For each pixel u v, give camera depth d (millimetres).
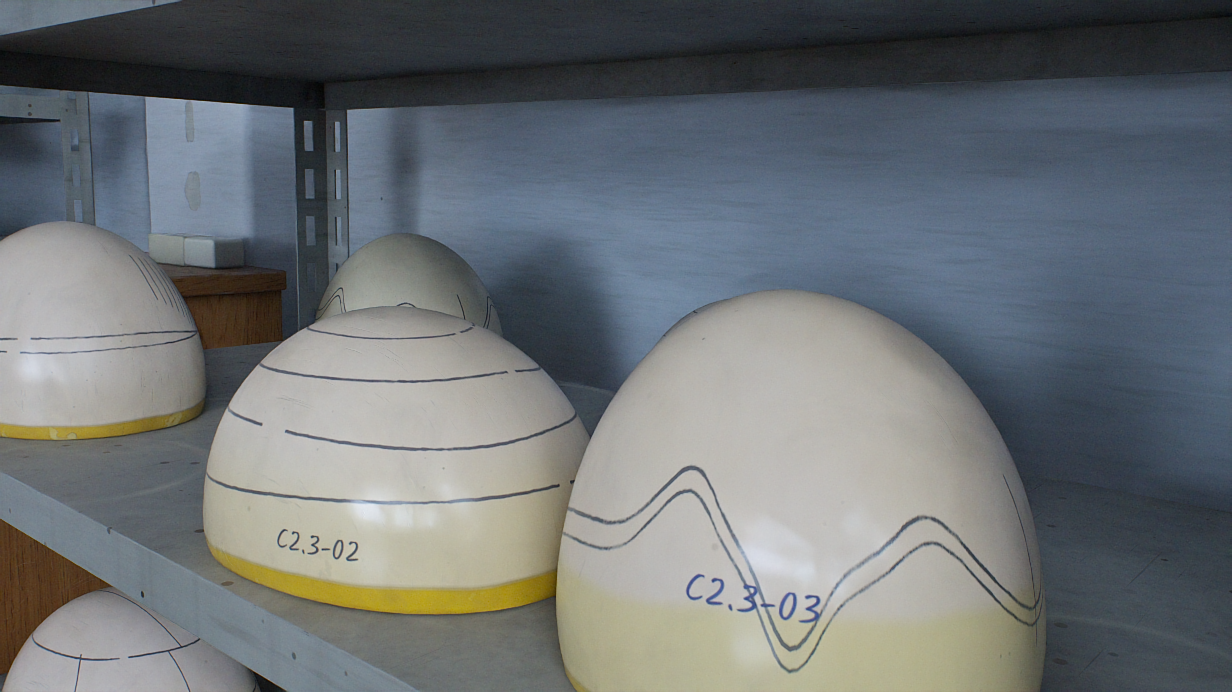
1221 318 675
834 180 847
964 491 311
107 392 682
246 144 1207
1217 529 556
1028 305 755
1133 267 707
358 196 1268
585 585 345
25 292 682
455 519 418
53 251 700
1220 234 671
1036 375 757
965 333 788
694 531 316
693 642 314
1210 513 584
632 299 1000
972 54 655
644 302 991
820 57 724
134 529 515
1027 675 320
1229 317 672
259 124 1213
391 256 848
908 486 304
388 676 371
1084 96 716
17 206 1970
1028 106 741
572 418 476
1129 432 719
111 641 770
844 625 298
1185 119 677
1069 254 733
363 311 489
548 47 763
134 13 455
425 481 419
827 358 323
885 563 298
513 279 1105
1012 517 323
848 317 340
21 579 991
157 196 1352
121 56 895
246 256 1228
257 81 1048
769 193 888
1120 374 719
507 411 442
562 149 1040
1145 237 700
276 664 422
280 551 435
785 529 304
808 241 868
